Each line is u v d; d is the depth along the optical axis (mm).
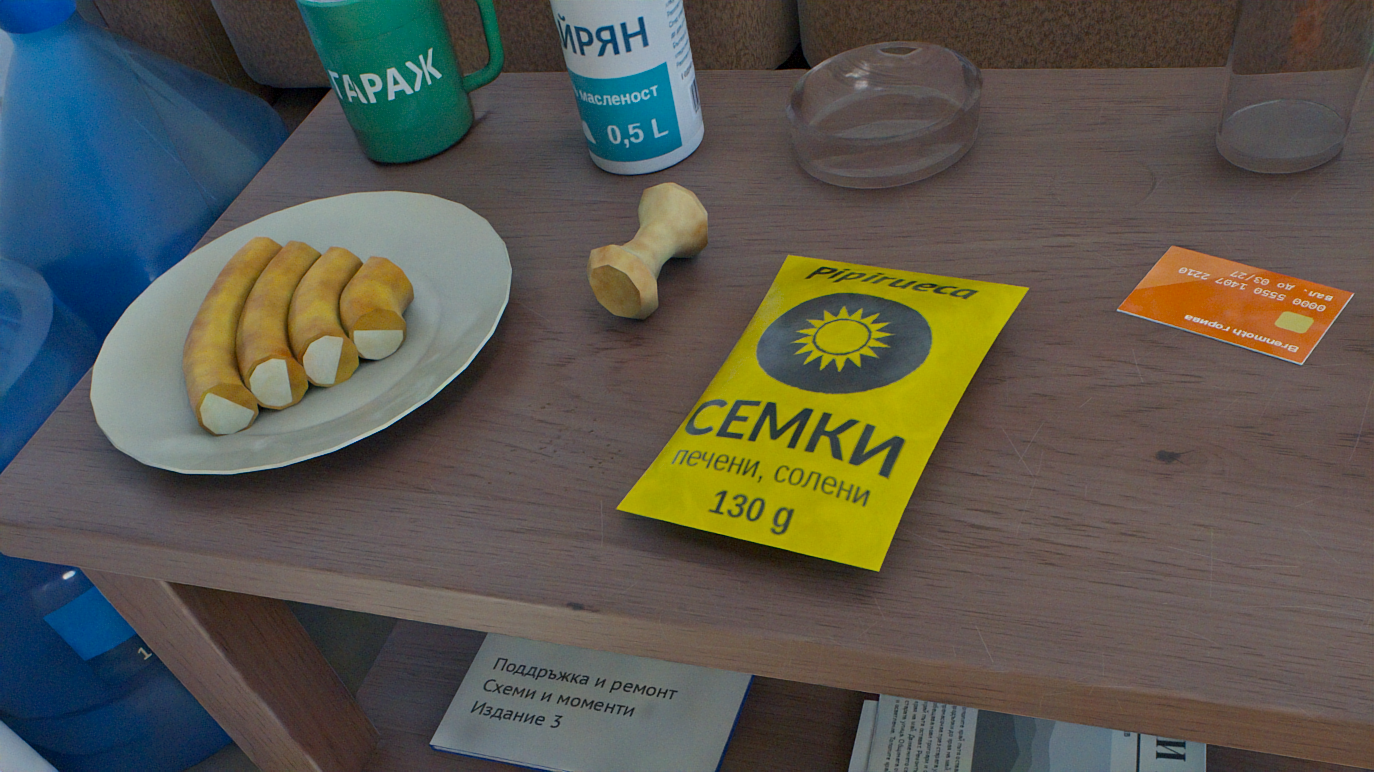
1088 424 505
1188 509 470
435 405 589
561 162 695
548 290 626
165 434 592
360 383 601
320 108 787
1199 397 502
